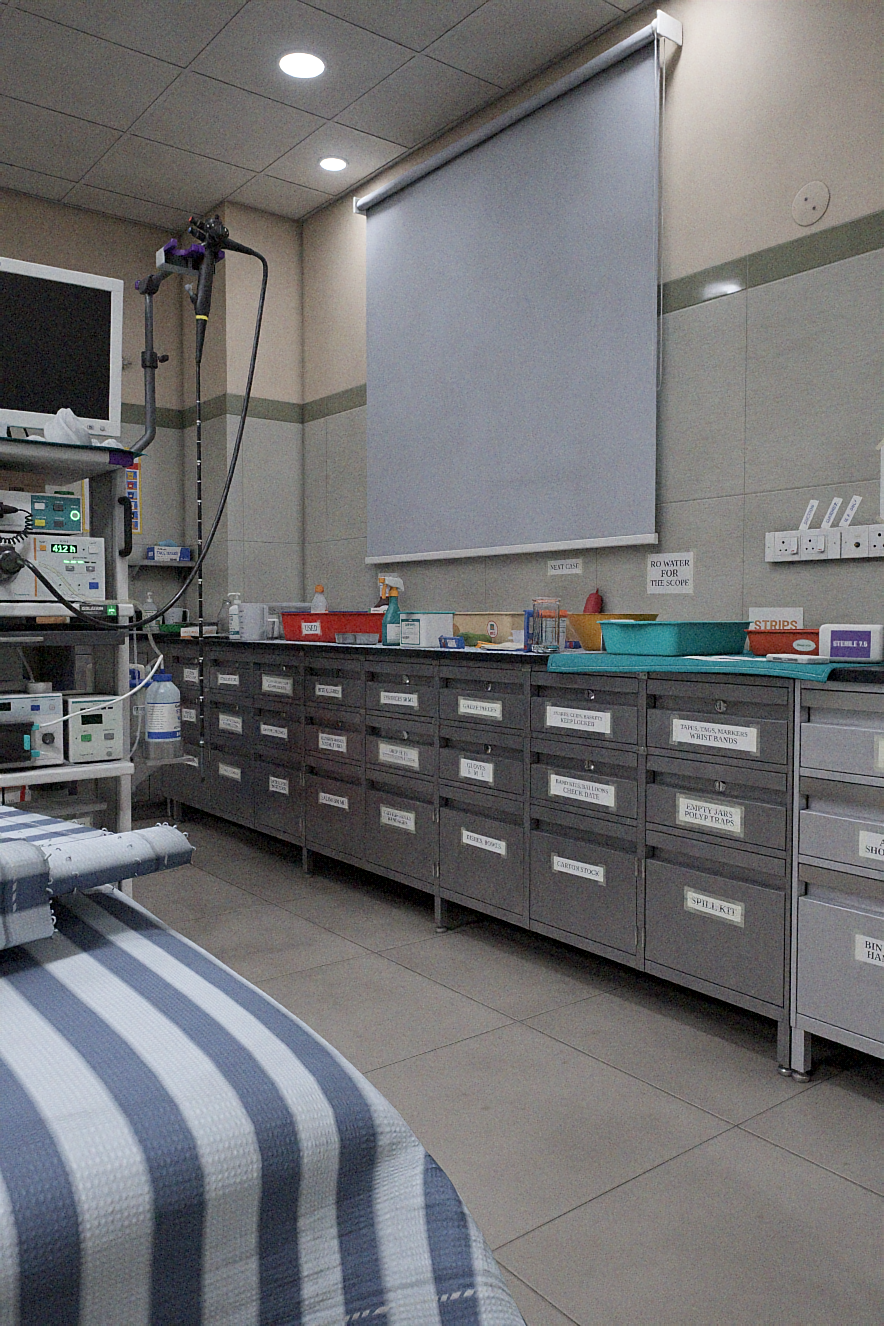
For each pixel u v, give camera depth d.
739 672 2.049
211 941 2.886
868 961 1.889
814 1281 1.416
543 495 3.562
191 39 3.410
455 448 3.951
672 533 3.186
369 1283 0.231
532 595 3.711
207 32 3.369
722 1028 2.279
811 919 1.982
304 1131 0.231
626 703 2.390
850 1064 2.098
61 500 2.331
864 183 2.657
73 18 3.293
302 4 3.209
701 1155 1.744
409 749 3.049
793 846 2.008
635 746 2.333
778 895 2.039
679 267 3.143
